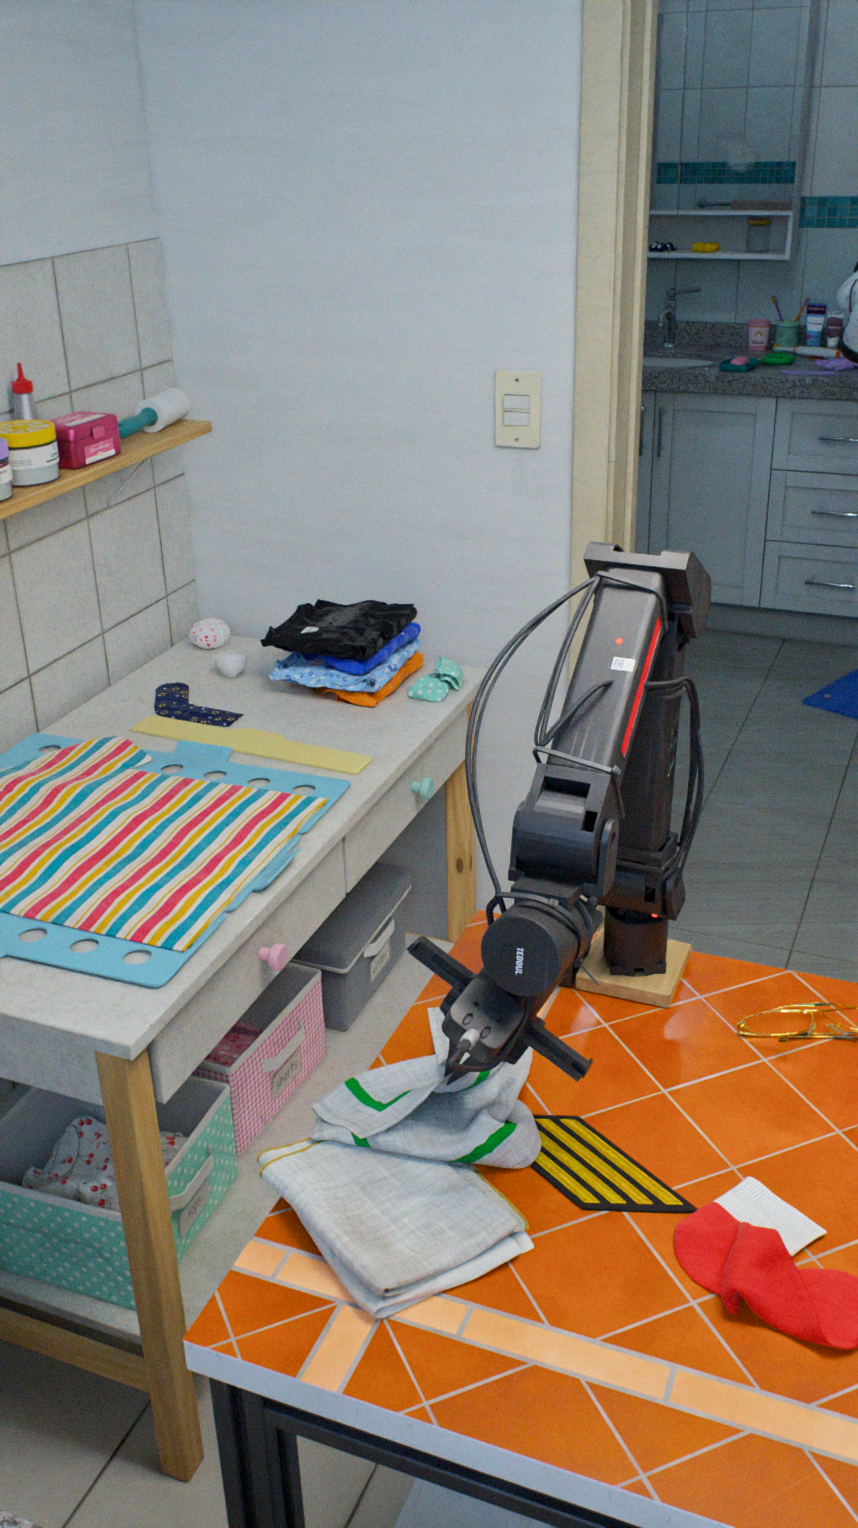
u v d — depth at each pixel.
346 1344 0.957
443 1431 0.896
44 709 2.199
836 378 3.941
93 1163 1.946
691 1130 1.144
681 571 1.090
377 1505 1.739
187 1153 1.839
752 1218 1.050
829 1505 0.840
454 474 2.277
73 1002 1.505
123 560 2.341
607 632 1.086
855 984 1.323
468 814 2.421
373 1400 0.915
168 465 2.425
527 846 1.032
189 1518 1.729
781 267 4.329
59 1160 1.932
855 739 3.730
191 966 1.562
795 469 4.112
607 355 2.085
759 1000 1.304
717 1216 1.048
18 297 2.000
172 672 2.365
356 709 2.203
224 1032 1.666
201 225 2.267
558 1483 0.873
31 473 1.890
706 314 4.475
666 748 1.204
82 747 2.069
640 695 1.089
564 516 2.233
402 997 2.393
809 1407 0.902
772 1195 1.071
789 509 4.176
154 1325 1.656
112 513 2.291
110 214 2.179
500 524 2.282
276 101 2.133
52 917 1.643
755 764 3.604
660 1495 0.848
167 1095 1.558
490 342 2.161
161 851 1.777
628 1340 0.954
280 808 1.877
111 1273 1.771
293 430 2.358
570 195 2.023
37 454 1.882
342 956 2.226
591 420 2.136
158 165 2.252
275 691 2.278
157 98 2.205
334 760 2.024
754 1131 1.141
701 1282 0.995
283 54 2.099
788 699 3.979
